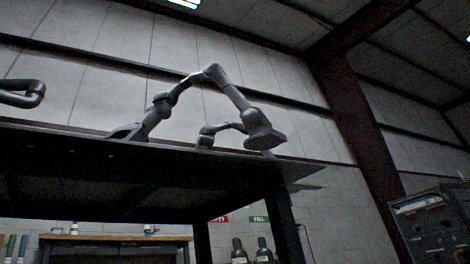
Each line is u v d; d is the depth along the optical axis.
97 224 2.658
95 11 5.119
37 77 3.577
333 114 6.312
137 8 5.902
